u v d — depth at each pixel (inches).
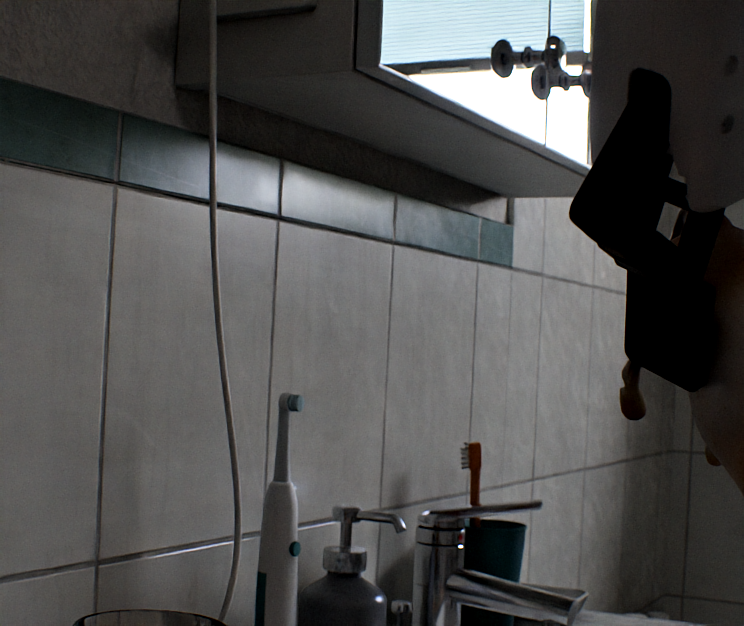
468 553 47.69
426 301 48.21
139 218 32.65
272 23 32.73
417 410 47.77
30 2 29.12
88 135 30.68
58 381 30.04
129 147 32.12
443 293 49.57
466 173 48.57
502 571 47.37
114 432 31.97
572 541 64.67
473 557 47.53
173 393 34.17
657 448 79.15
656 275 14.66
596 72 14.30
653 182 14.93
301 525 40.38
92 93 31.27
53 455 29.93
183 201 34.33
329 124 39.31
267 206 38.04
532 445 58.92
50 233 29.64
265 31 32.83
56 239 29.84
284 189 38.87
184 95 34.72
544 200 59.45
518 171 47.31
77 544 30.75
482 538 47.33
